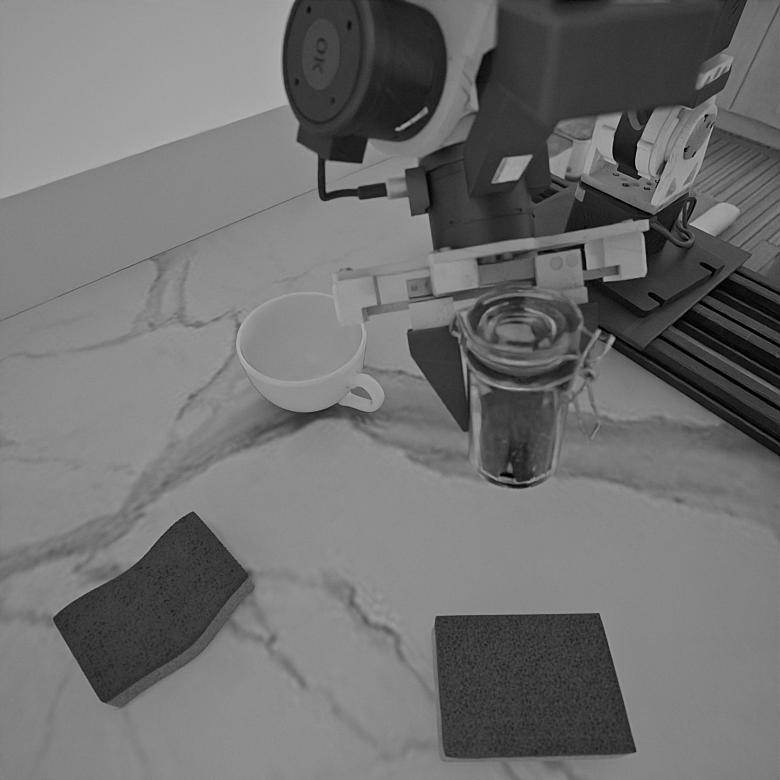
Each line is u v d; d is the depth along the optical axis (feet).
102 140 1.548
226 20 1.575
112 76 1.467
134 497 1.260
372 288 0.844
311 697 0.988
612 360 1.554
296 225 2.012
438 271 0.817
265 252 1.899
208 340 1.607
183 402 1.450
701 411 1.431
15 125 1.387
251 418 1.414
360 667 1.022
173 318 1.671
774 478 1.295
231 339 1.610
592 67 0.397
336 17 0.616
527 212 0.829
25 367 1.534
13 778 0.905
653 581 1.130
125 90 1.510
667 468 1.314
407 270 0.865
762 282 1.641
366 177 2.249
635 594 1.112
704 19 0.386
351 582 1.129
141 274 1.817
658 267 1.606
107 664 0.944
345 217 2.048
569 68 0.394
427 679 1.008
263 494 1.266
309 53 0.661
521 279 0.946
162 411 1.429
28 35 1.295
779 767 0.916
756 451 1.346
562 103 0.412
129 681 0.929
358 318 0.854
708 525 1.214
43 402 1.449
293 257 1.880
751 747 0.935
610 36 0.383
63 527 1.209
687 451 1.347
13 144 1.409
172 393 1.470
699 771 0.913
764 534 1.199
